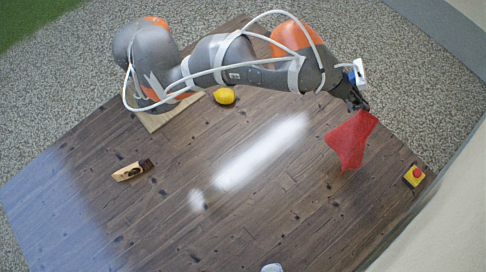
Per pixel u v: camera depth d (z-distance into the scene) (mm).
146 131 1564
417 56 2741
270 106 1584
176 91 952
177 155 1500
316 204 1366
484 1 2104
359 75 883
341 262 1253
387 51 2775
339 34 2880
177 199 1409
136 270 1280
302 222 1337
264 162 1462
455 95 2543
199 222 1361
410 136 2401
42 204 1424
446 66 2683
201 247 1314
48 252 1319
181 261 1292
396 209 1330
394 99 2552
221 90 1553
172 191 1426
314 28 2924
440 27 2672
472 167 950
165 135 1548
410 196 1349
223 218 1363
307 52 793
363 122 1053
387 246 1356
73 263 1297
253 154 1482
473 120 2428
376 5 3049
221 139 1522
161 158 1498
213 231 1342
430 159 2307
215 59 860
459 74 2640
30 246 1332
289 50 793
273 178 1428
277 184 1415
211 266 1279
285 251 1289
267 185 1416
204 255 1299
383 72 2674
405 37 2846
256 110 1579
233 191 1412
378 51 2777
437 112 2479
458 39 2577
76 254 1315
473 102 2504
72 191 1448
